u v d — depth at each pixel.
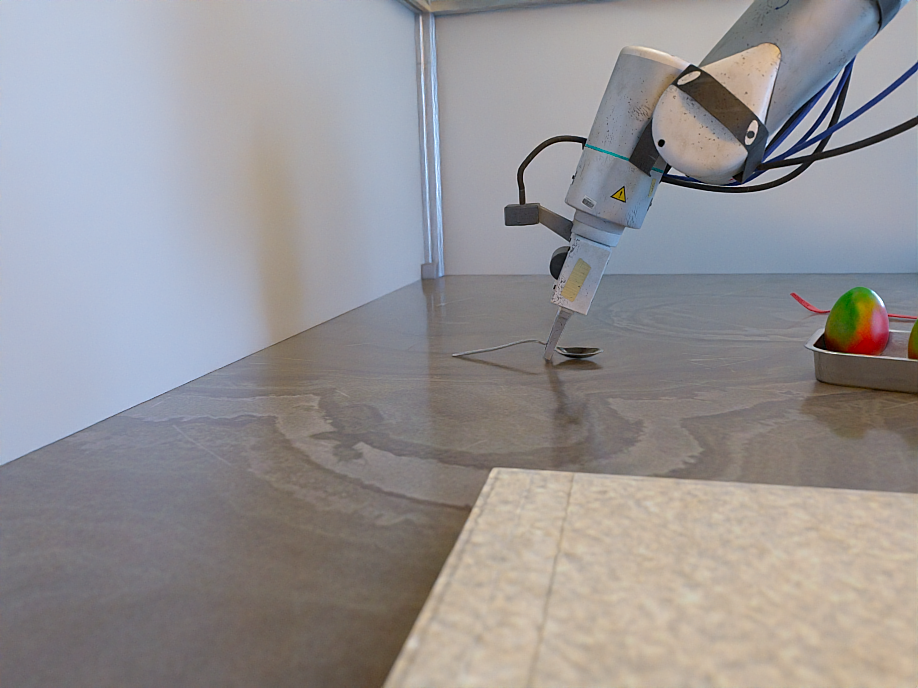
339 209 1.310
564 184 1.754
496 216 1.810
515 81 1.731
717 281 1.586
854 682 0.314
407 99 1.679
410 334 1.123
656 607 0.375
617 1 1.641
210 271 0.919
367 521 0.492
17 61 0.630
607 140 0.819
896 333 0.849
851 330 0.812
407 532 0.474
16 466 0.618
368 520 0.494
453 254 1.858
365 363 0.944
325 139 1.247
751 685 0.315
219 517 0.506
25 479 0.588
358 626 0.374
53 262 0.672
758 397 0.739
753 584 0.393
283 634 0.369
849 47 0.641
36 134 0.651
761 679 0.318
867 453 0.581
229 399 0.799
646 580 0.400
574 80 1.698
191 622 0.382
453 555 0.435
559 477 0.545
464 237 1.841
